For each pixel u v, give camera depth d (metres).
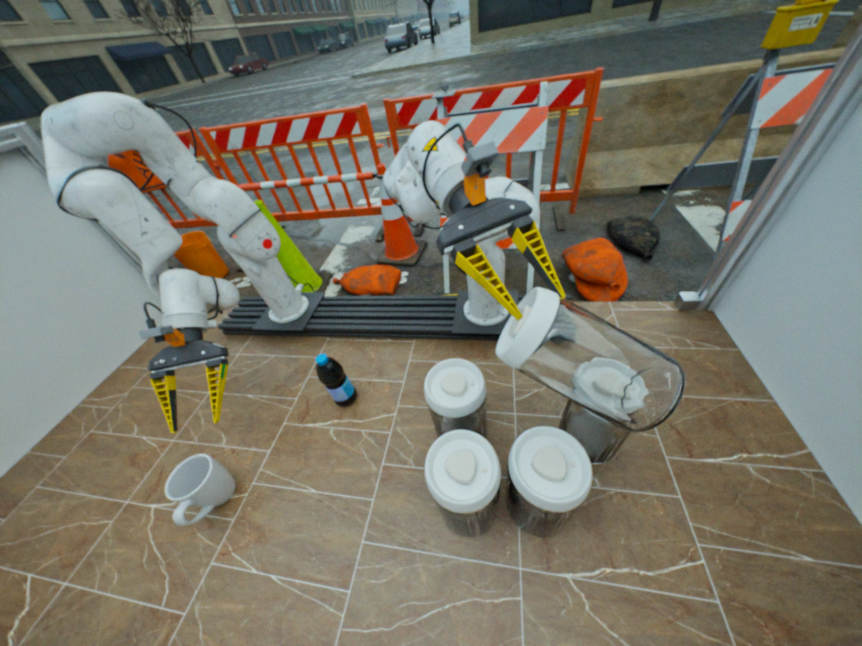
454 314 0.876
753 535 0.483
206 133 2.517
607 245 1.893
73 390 0.878
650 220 2.406
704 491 0.532
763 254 0.656
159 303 1.099
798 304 0.578
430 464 0.444
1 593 0.573
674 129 2.530
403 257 2.472
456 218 0.414
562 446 0.443
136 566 0.573
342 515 0.585
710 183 2.077
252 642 0.477
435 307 0.909
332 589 0.509
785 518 0.492
